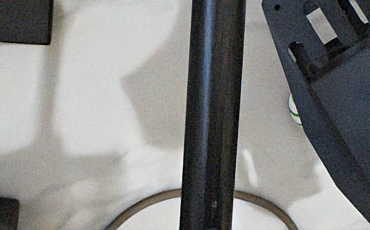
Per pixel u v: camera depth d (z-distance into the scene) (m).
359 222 0.462
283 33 0.271
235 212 0.438
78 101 0.372
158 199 0.413
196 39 0.113
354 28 0.278
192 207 0.115
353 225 0.463
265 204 0.430
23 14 0.320
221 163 0.114
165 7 0.348
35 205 0.409
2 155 0.384
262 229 0.450
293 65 0.270
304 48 0.283
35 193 0.404
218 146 0.114
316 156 0.422
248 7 0.356
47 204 0.410
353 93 0.150
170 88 0.377
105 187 0.409
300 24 0.269
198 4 0.113
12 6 0.316
